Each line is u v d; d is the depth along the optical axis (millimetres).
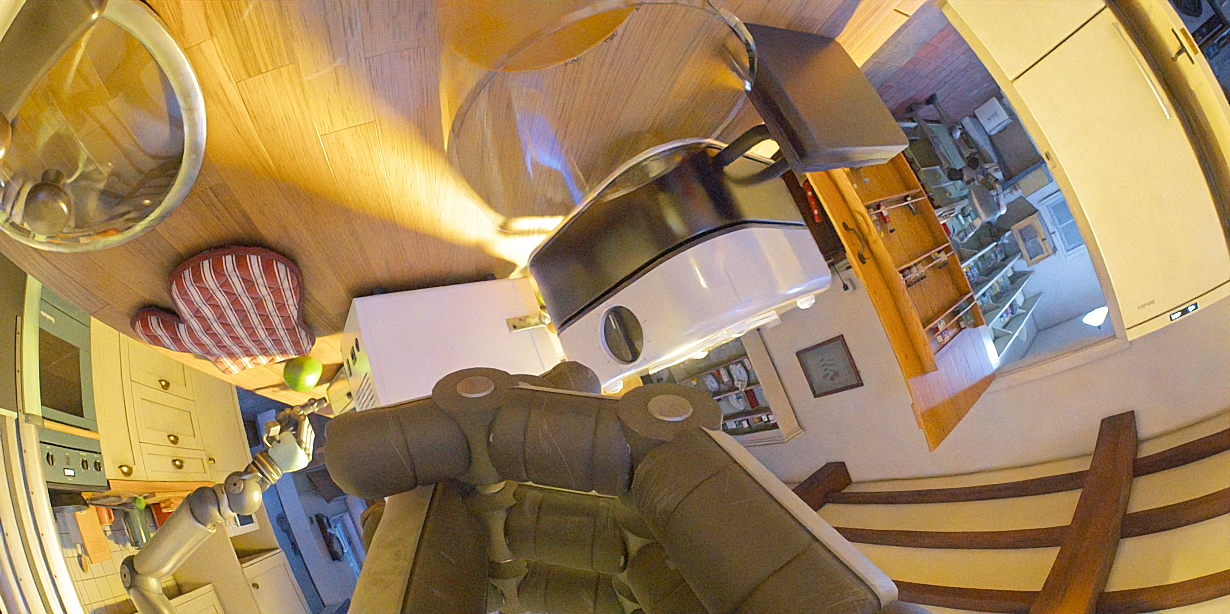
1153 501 834
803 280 406
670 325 370
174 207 188
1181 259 699
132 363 980
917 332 1858
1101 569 726
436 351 506
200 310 283
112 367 827
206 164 191
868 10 338
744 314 350
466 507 75
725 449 61
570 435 67
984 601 1160
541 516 76
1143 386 1211
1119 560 777
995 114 3432
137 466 824
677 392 76
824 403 3557
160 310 262
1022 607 987
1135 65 658
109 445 685
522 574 84
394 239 418
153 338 257
